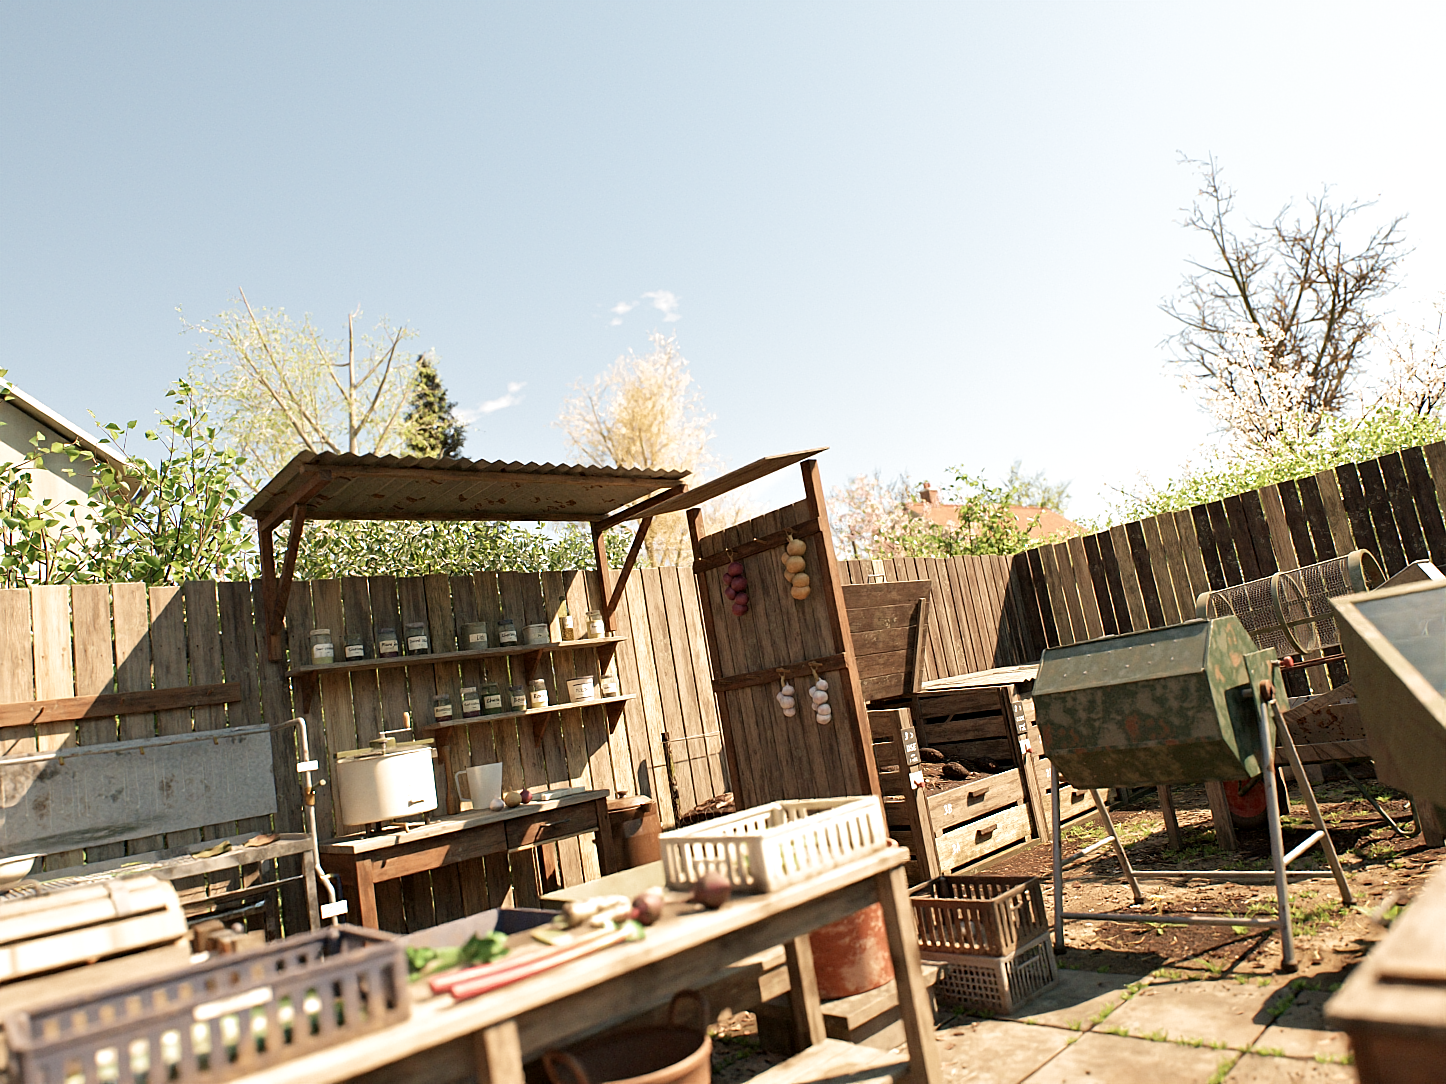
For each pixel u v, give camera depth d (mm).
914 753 4661
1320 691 6147
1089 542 7351
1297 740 4219
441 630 4352
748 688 4158
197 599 3695
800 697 3924
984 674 6498
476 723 4354
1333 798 4963
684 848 2050
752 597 4133
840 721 3762
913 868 4638
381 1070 1336
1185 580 6804
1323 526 6128
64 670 3341
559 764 4588
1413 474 5745
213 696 3623
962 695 5634
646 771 4913
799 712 3934
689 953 1732
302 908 3673
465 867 4153
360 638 4091
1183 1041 2379
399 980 1375
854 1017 2559
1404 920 1141
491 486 4141
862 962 2710
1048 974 2941
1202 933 3182
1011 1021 2750
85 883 2843
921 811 4602
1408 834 3898
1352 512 5998
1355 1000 941
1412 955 1027
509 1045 1417
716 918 1730
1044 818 5294
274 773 3728
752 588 4132
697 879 2019
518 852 4334
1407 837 3891
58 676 3324
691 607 5390
